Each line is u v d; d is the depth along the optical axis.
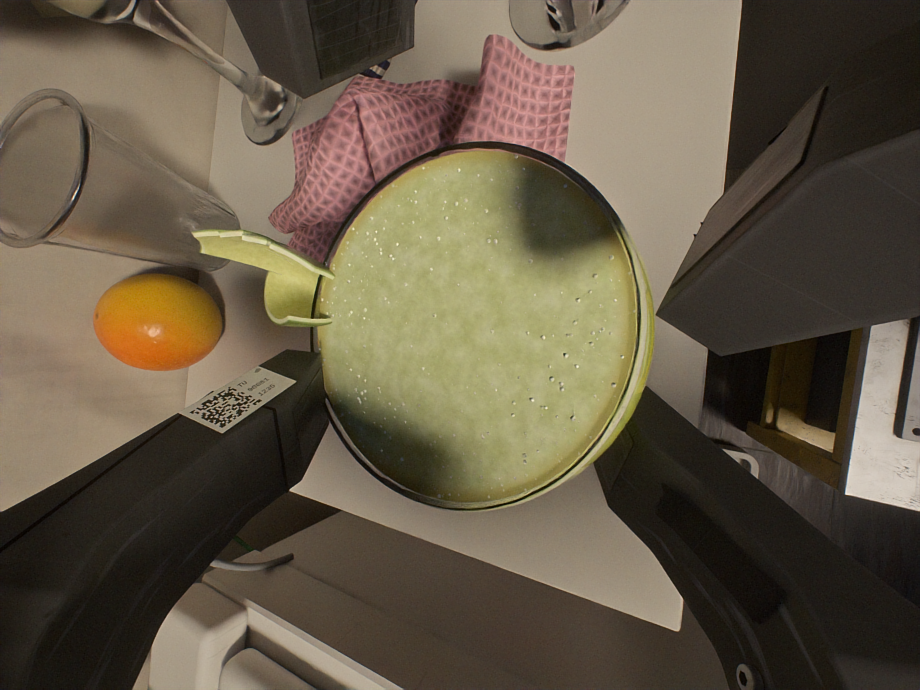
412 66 0.245
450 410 0.086
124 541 0.055
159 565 0.062
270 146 0.300
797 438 0.675
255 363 0.295
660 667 0.271
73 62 0.254
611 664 0.269
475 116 0.180
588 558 0.184
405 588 0.329
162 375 0.319
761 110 0.705
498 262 0.082
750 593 0.063
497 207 0.083
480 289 0.084
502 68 0.177
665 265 0.176
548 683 0.248
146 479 0.060
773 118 0.723
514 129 0.200
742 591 0.064
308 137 0.278
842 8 0.500
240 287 0.308
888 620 0.053
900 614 0.054
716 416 0.916
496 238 0.083
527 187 0.080
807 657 0.052
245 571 0.330
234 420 0.072
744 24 0.537
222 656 0.269
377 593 0.319
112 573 0.053
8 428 0.243
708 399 0.925
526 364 0.079
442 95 0.229
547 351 0.077
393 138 0.189
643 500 0.085
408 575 0.348
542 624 0.302
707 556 0.071
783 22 0.528
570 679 0.253
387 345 0.094
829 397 0.651
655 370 0.176
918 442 0.437
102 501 0.056
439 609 0.307
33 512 0.053
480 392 0.083
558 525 0.191
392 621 0.289
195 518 0.067
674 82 0.178
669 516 0.079
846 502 0.809
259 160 0.305
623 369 0.071
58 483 0.057
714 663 0.280
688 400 0.170
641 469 0.083
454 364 0.086
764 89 0.653
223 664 0.270
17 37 0.232
